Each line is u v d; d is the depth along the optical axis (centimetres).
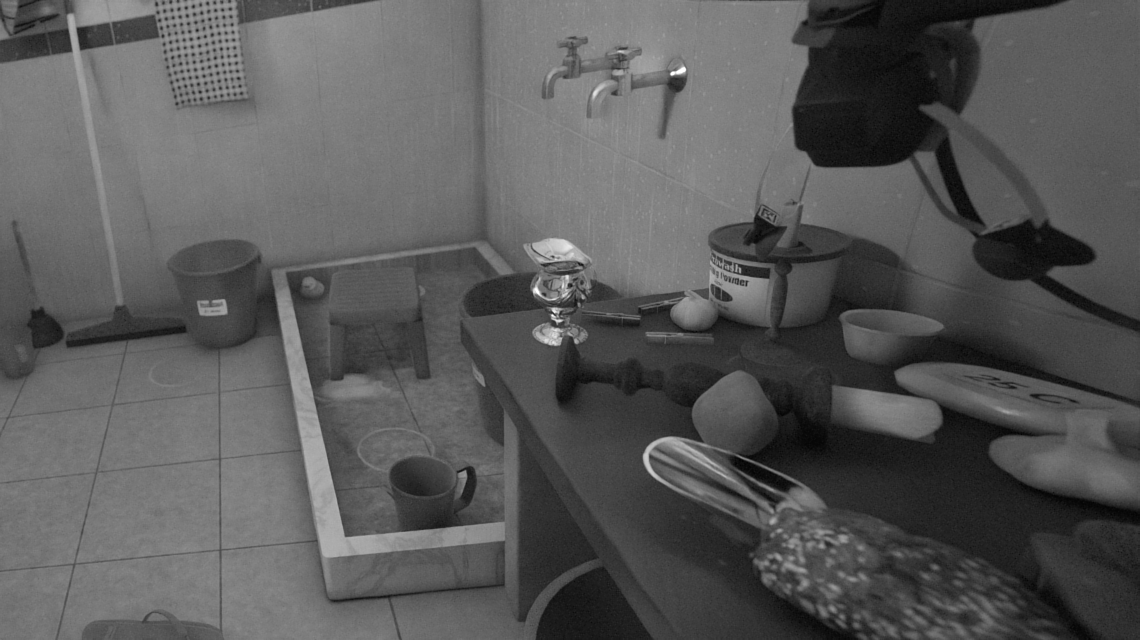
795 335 95.4
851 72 64.5
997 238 69.5
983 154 66.1
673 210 136.2
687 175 130.6
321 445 162.1
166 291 262.8
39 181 250.5
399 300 191.9
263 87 236.1
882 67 64.0
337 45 230.7
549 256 103.5
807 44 63.3
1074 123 81.8
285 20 228.8
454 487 134.7
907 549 59.6
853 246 99.7
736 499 69.5
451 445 165.7
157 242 256.4
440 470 142.6
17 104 241.7
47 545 162.2
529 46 192.1
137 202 251.6
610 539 69.8
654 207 142.5
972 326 90.1
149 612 135.9
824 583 59.3
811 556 60.5
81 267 261.0
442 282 241.7
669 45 131.0
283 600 138.1
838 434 78.8
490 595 131.6
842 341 93.2
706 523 69.9
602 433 83.7
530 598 123.8
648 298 109.5
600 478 77.3
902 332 89.7
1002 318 87.9
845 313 90.6
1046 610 58.8
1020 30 84.2
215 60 226.9
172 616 132.7
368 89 235.0
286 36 230.4
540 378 95.5
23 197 252.8
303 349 215.8
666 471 70.5
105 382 224.0
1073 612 59.4
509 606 128.9
